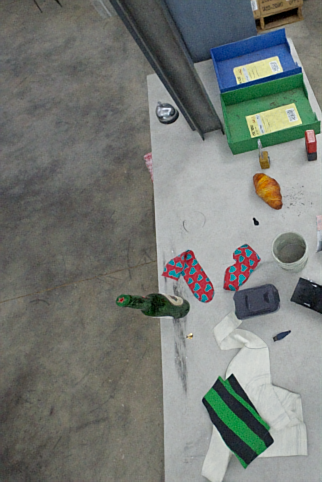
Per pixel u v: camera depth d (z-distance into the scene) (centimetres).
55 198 214.4
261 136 78.3
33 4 335.8
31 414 154.1
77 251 193.2
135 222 198.0
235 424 53.0
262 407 54.4
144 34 59.1
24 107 261.1
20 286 186.6
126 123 240.3
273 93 91.2
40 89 269.6
